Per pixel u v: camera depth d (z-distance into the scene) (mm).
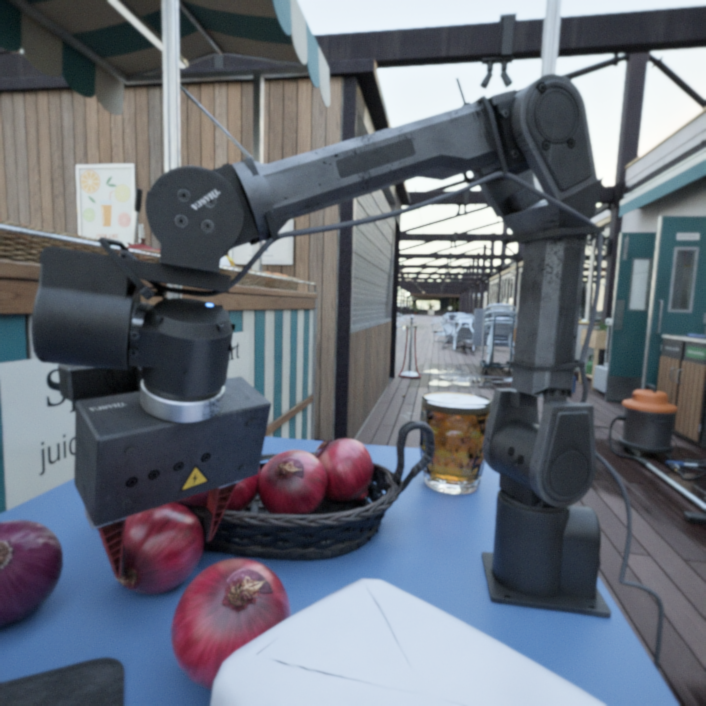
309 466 524
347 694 238
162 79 2349
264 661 258
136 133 3411
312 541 469
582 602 417
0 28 1773
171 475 346
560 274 397
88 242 824
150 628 376
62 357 294
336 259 3239
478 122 358
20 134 3562
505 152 371
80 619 384
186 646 295
